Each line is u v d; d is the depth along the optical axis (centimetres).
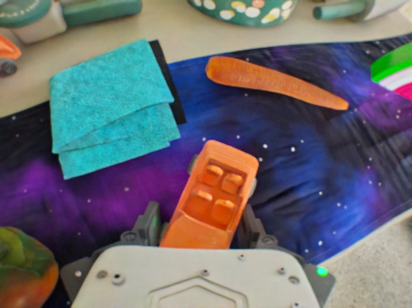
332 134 22.1
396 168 21.4
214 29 26.1
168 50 24.4
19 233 14.2
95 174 19.0
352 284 92.0
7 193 17.5
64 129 18.2
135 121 19.5
